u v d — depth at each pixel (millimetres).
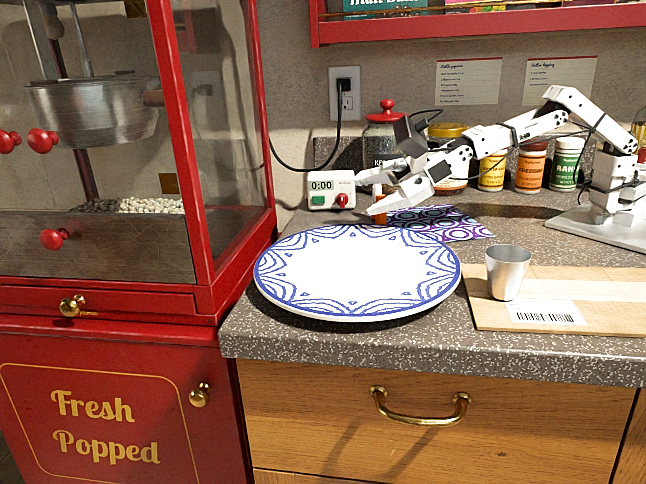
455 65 910
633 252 630
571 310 497
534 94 907
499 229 728
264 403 570
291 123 1017
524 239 687
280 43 951
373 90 957
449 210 815
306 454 595
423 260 597
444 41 896
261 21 940
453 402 518
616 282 548
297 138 1029
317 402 554
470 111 941
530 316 491
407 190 636
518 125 624
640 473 513
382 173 675
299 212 849
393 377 518
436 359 466
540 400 496
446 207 832
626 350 438
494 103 926
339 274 586
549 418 504
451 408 522
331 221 798
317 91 978
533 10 743
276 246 647
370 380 525
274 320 517
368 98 966
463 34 774
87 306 728
